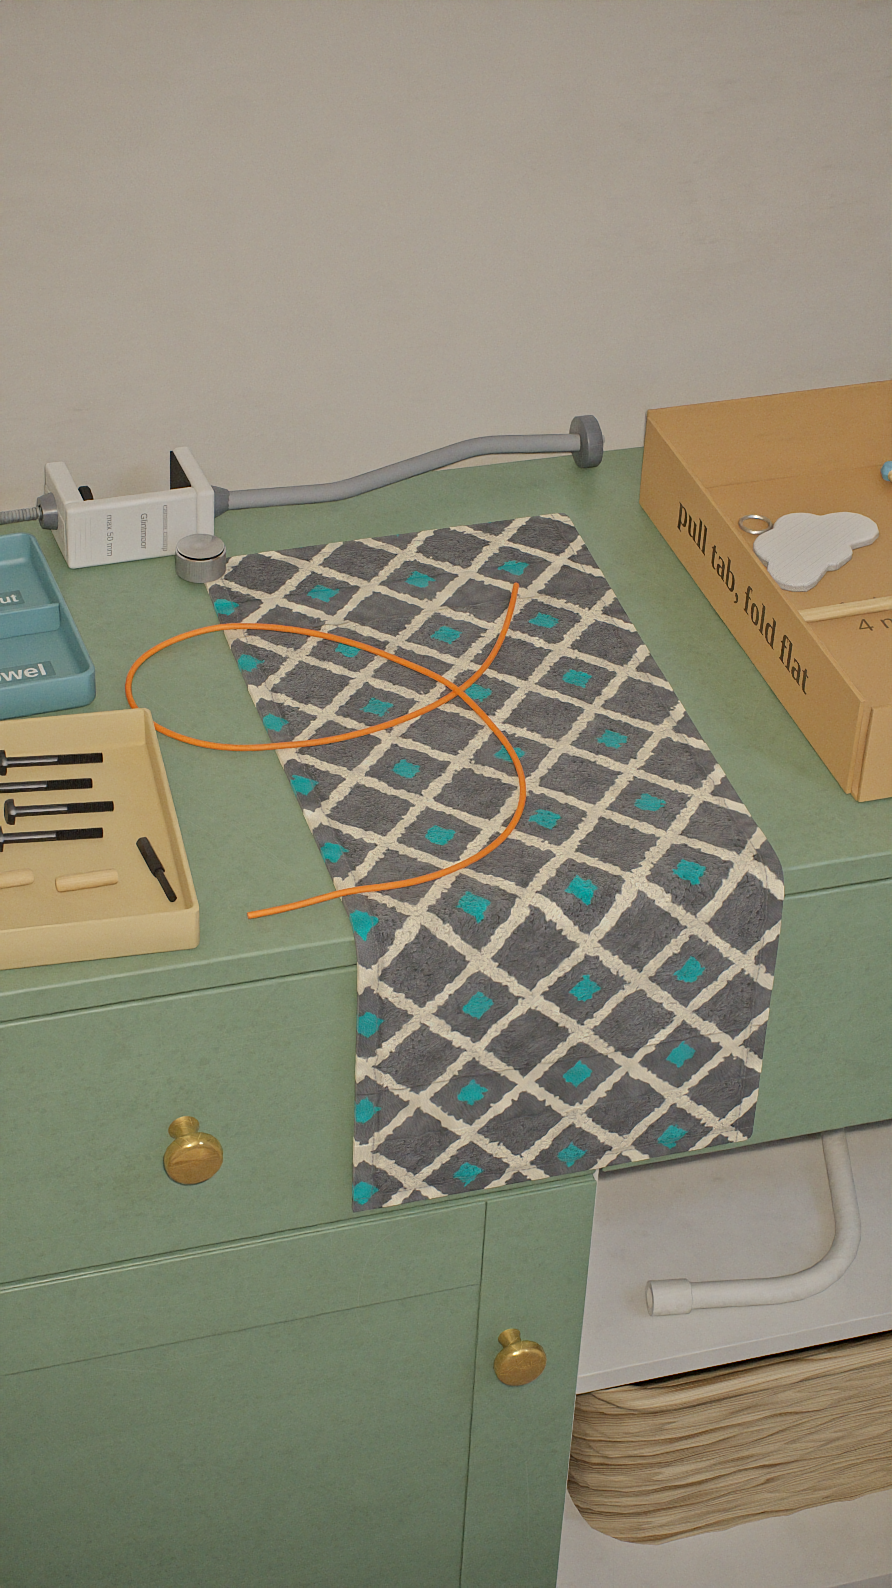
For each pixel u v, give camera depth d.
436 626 1.577
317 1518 1.619
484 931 1.378
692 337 1.744
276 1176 1.447
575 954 1.400
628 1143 1.491
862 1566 1.859
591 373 1.738
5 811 1.411
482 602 1.599
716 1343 1.687
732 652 1.575
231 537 1.650
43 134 1.545
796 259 1.733
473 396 1.723
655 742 1.496
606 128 1.642
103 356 1.635
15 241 1.577
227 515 1.670
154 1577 1.607
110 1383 1.502
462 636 1.570
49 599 1.578
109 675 1.533
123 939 1.338
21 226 1.573
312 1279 1.497
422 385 1.708
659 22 1.612
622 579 1.631
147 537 1.616
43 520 1.617
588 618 1.590
